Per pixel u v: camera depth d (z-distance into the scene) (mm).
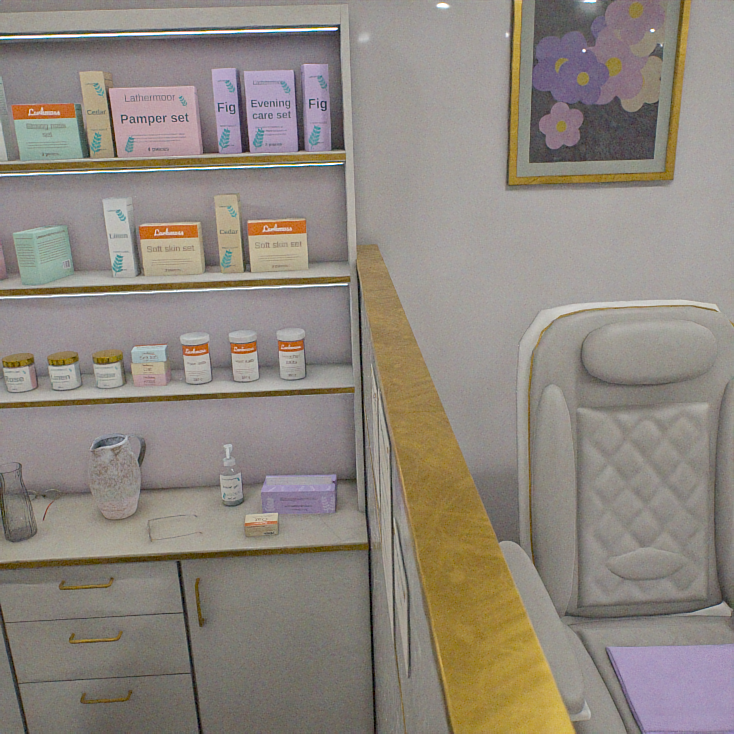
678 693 1507
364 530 1972
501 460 2285
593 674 1558
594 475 1724
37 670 2011
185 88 1770
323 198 1993
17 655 1993
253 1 1846
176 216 1988
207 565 1935
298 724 2115
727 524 1725
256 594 1971
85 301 2049
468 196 2025
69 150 1804
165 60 1866
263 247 1900
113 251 1883
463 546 576
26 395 1951
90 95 1770
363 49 1894
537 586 1544
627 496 1733
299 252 1913
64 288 1826
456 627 483
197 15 1650
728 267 2126
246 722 2103
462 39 1899
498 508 2337
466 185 2015
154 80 1879
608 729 1414
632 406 1724
